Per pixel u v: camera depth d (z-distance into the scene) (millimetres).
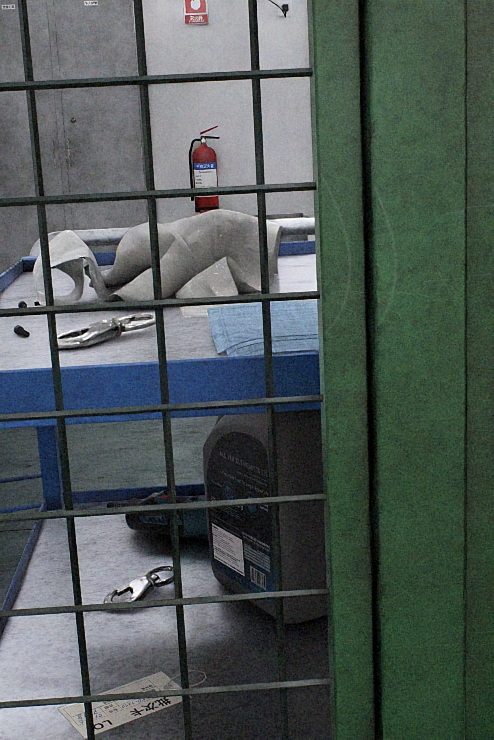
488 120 552
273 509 610
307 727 913
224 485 1138
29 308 572
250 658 1035
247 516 1107
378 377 568
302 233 1490
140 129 5820
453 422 576
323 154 551
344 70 542
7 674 1027
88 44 5700
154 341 898
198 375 742
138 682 999
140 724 930
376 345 565
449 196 547
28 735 921
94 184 5876
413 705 616
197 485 1495
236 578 1153
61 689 995
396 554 593
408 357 566
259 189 562
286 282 1188
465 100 538
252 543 1109
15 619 1143
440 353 567
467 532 606
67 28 5674
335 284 568
